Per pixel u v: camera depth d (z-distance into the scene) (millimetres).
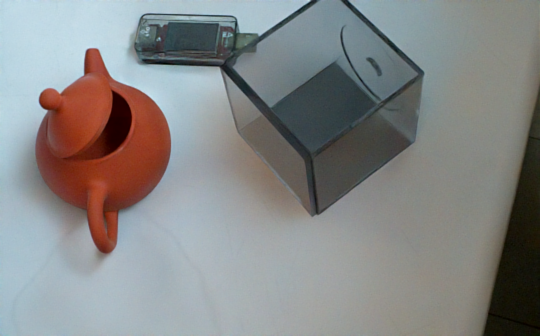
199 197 491
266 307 457
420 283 455
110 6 561
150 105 477
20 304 471
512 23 526
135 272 473
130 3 561
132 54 542
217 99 520
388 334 444
